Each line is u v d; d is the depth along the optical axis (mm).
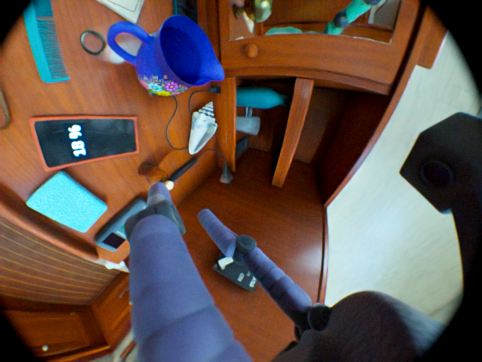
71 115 93
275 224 310
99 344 327
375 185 229
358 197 270
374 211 242
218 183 447
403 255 182
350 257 303
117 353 352
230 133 394
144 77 122
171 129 259
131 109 165
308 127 449
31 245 257
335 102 335
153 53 95
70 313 345
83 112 105
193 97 278
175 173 308
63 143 90
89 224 134
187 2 130
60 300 348
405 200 175
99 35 75
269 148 617
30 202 61
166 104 222
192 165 344
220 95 324
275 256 243
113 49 84
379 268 232
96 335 369
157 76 118
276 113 489
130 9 81
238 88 333
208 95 321
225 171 427
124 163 187
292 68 194
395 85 102
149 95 183
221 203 374
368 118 184
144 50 94
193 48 140
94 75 97
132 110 168
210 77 162
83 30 58
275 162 552
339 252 330
